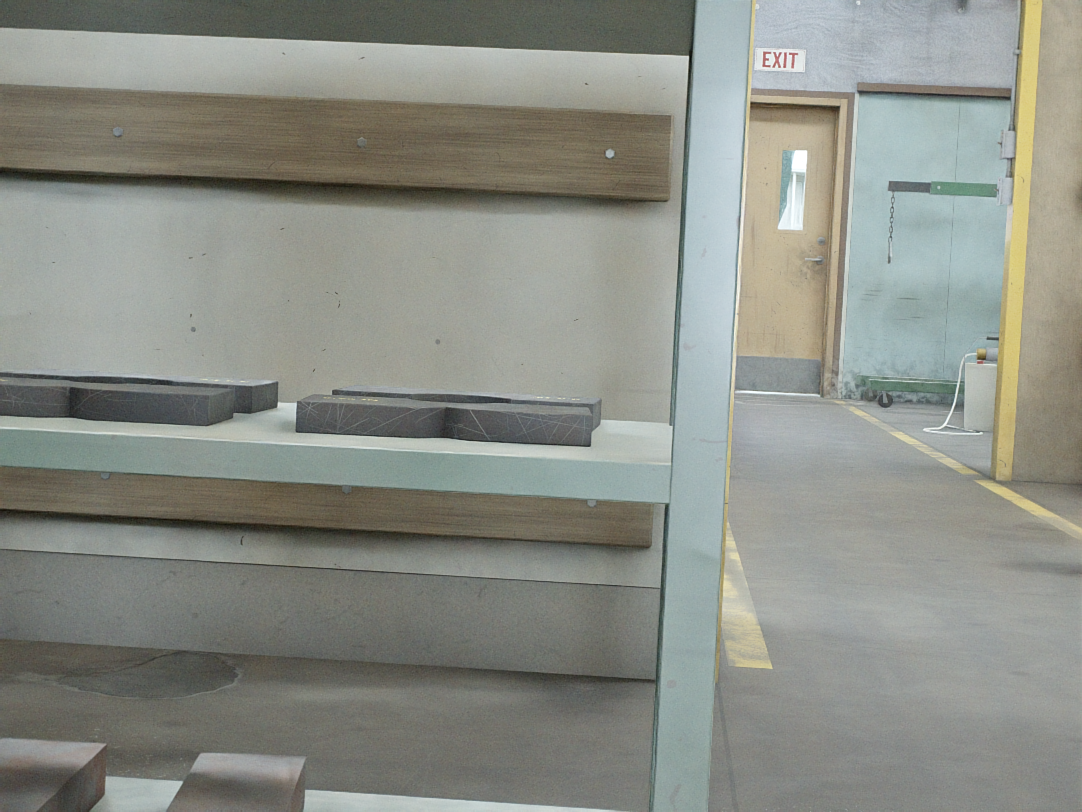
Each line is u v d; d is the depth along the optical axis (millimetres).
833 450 8218
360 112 2941
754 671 3105
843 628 3574
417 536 3010
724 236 1298
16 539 3055
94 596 3051
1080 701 2990
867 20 13128
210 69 2991
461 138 2932
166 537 3038
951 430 10137
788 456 7751
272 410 1659
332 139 2946
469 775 2340
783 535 5009
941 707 2891
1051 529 5481
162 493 2995
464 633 3013
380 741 2494
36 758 1675
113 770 2280
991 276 13159
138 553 3042
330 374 3005
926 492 6452
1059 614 3879
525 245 2972
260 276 3004
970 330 13189
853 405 12392
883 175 13171
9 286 3033
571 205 2964
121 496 3000
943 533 5242
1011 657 3353
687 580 1313
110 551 3045
